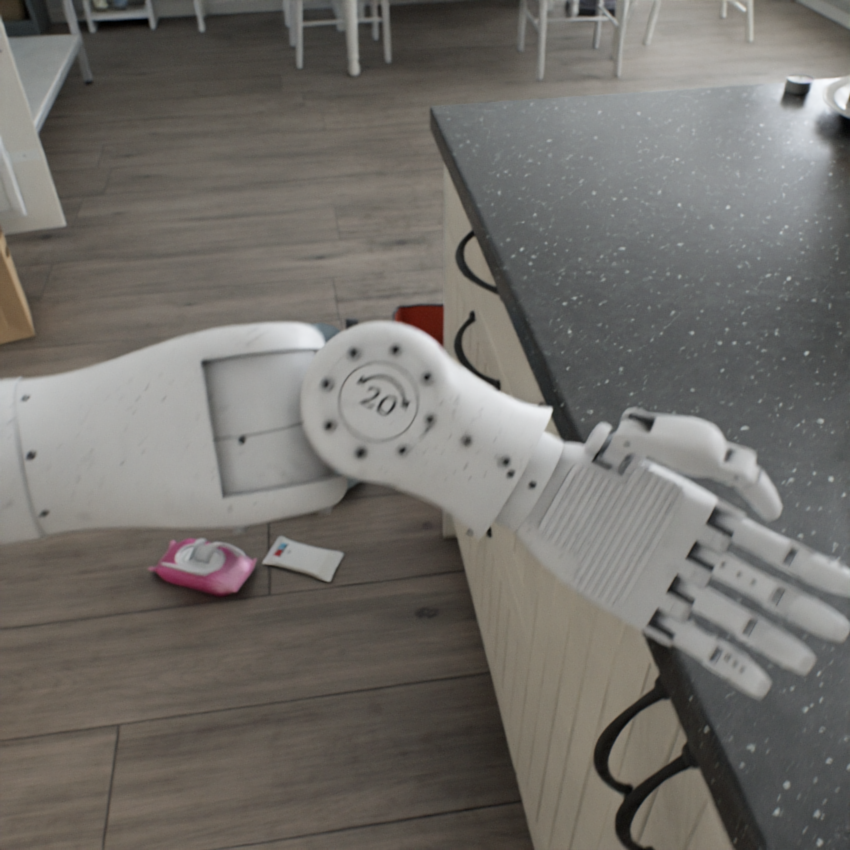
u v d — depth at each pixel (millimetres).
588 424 685
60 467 386
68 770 1419
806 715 487
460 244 1046
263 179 3182
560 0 5039
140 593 1701
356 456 394
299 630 1629
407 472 400
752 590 414
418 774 1407
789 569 407
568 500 424
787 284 845
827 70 4038
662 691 586
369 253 2744
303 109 3729
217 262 2711
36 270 2686
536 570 958
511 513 423
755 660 515
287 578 1726
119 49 4415
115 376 400
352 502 1888
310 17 4826
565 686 882
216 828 1343
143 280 2631
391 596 1688
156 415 397
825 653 519
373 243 2795
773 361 747
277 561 1745
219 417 414
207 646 1604
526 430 408
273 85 3969
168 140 3480
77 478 389
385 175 3197
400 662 1572
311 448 427
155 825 1348
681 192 1006
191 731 1471
